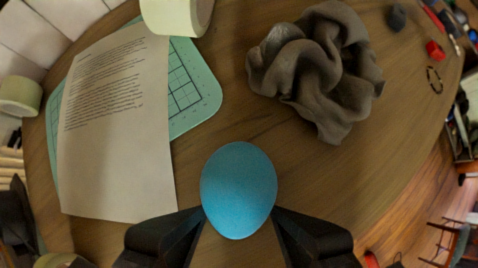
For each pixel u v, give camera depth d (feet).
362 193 0.480
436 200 2.778
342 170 0.499
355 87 0.435
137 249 0.180
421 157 0.483
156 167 0.512
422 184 2.944
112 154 0.519
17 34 0.291
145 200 0.500
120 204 0.497
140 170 0.510
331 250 0.179
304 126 0.529
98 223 0.490
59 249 0.457
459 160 2.559
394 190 0.471
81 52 0.645
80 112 0.558
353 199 0.479
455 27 0.486
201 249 0.472
